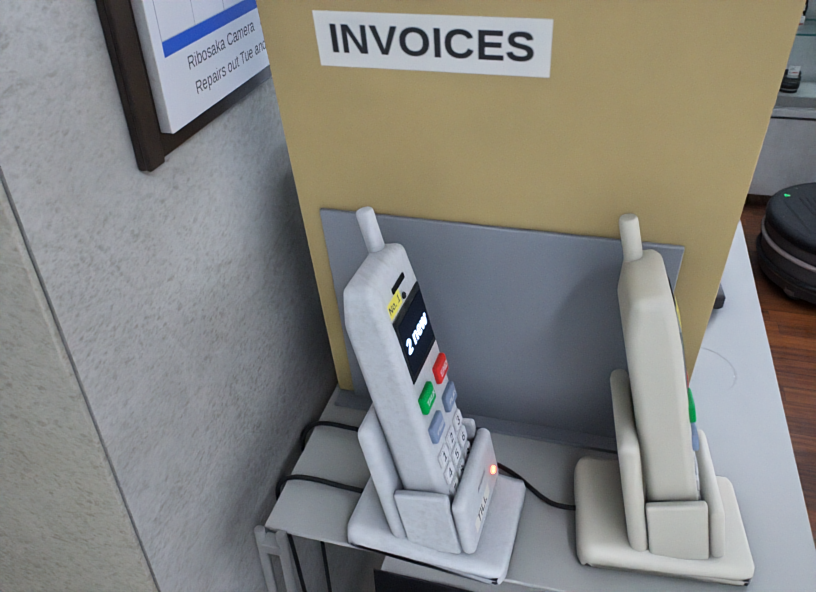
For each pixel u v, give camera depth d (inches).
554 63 12.58
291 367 20.77
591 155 13.62
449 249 15.99
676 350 12.86
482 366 18.40
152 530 14.59
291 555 22.70
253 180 17.03
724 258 14.43
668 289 12.68
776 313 98.54
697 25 11.54
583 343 16.90
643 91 12.51
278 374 19.91
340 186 15.72
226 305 16.48
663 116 12.73
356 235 16.43
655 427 13.88
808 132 114.14
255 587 20.18
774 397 20.28
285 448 21.09
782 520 16.85
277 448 20.50
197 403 15.74
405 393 13.93
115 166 12.08
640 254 13.51
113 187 12.10
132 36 11.66
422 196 15.33
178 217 14.12
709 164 13.13
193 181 14.49
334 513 17.39
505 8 12.15
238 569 18.91
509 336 17.39
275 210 18.42
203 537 16.78
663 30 11.73
